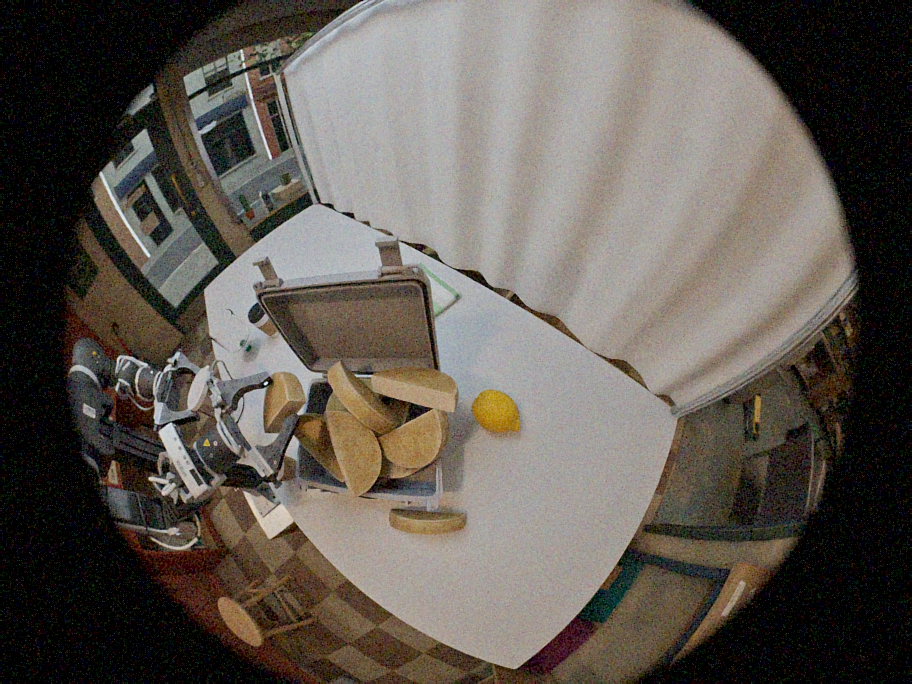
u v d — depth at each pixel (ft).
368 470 0.961
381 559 0.928
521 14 0.400
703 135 0.399
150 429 2.071
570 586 0.779
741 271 0.628
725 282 0.739
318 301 0.985
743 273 0.622
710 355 0.958
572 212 1.159
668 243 0.851
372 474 0.962
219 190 3.706
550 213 1.286
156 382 0.546
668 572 1.193
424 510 1.139
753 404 2.977
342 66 1.025
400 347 1.250
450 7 0.447
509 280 1.989
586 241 1.264
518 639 0.547
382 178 1.928
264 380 0.806
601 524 1.017
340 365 1.028
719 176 0.453
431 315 0.964
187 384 3.708
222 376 1.529
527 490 1.205
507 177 1.261
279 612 1.196
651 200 0.815
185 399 3.458
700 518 2.157
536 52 0.565
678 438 3.321
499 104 0.935
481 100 0.957
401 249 2.403
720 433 3.145
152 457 0.466
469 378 1.630
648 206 0.847
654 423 1.372
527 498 1.175
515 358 1.714
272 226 5.128
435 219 2.004
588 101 0.655
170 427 0.359
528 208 1.377
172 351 4.212
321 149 2.123
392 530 1.051
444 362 1.696
